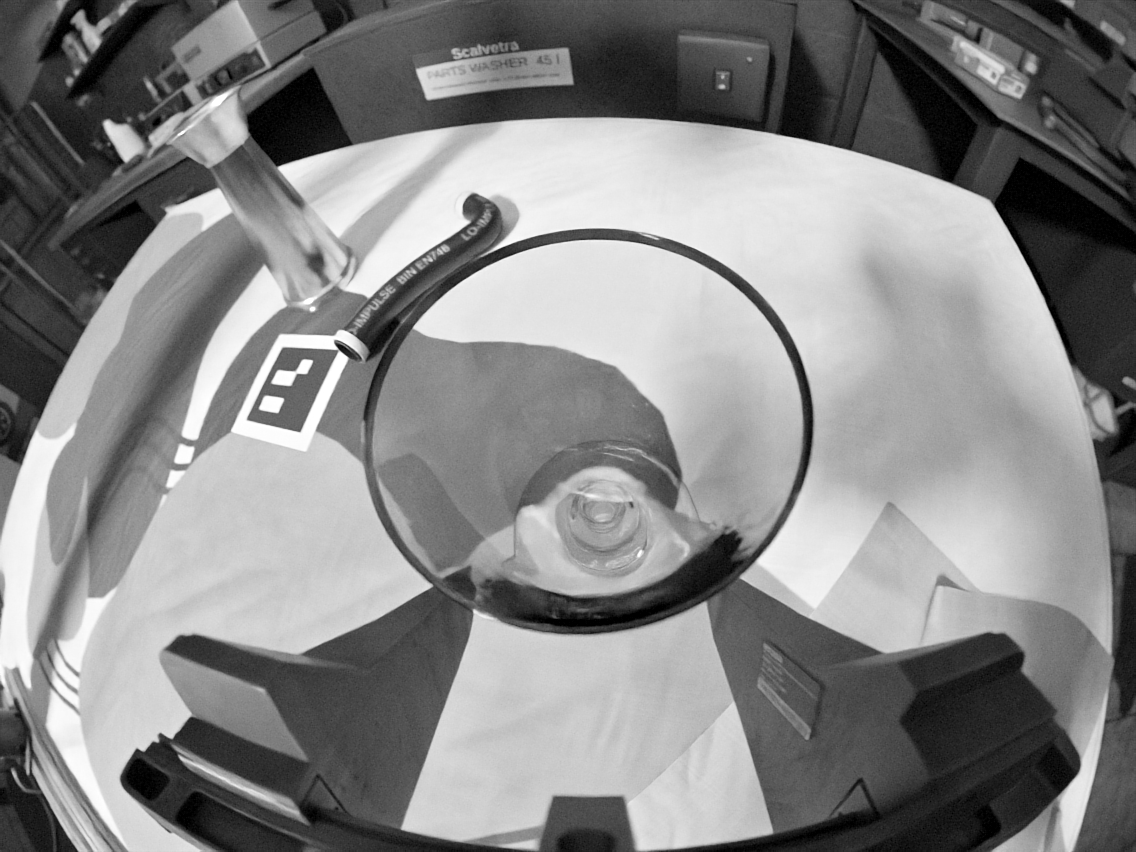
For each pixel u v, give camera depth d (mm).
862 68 609
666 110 523
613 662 183
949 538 173
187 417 297
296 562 226
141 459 291
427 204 353
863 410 213
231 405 290
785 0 305
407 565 217
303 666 51
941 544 173
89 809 140
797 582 183
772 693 72
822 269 259
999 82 226
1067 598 133
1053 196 440
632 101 524
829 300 247
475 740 174
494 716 179
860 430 208
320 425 264
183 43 506
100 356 404
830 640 68
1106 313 348
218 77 626
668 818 145
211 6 656
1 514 940
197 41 513
